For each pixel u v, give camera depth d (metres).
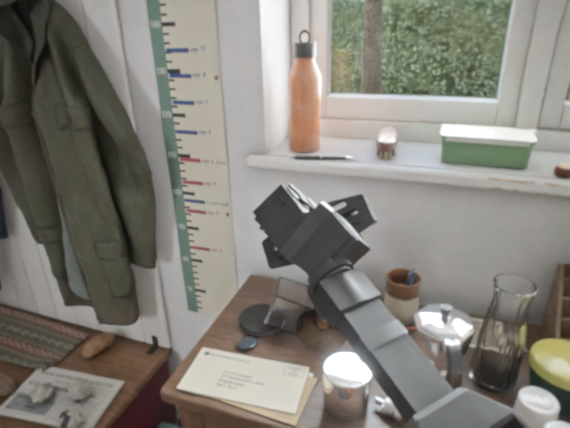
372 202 0.972
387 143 0.920
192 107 1.032
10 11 0.986
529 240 0.887
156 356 1.370
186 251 1.220
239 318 0.961
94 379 1.275
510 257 0.914
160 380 1.387
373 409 0.746
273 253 0.580
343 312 0.376
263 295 1.058
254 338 0.909
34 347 1.405
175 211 1.177
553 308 0.829
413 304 0.919
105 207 1.114
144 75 1.043
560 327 0.801
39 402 1.182
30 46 1.040
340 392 0.700
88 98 1.024
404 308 0.918
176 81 1.019
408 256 0.995
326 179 0.988
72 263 1.241
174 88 1.028
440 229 0.943
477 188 0.882
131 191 1.118
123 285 1.224
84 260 1.217
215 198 1.114
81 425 1.125
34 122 1.124
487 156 0.874
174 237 1.217
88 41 1.046
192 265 1.234
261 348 0.891
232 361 0.853
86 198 1.138
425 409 0.322
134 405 1.269
